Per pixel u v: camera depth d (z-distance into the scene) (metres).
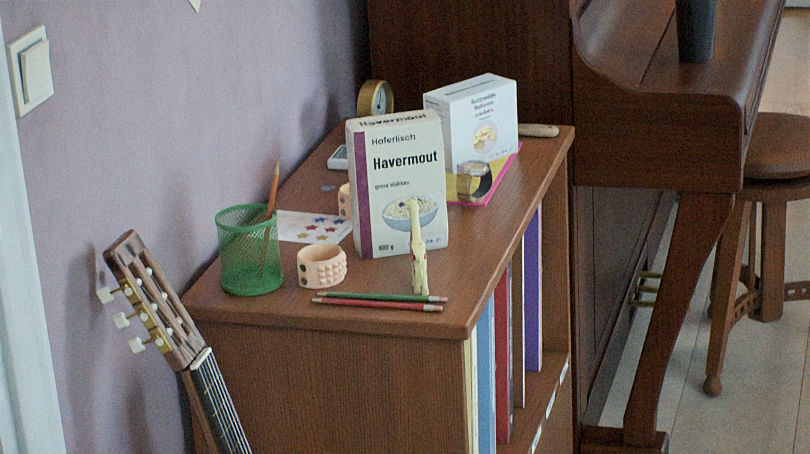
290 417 2.243
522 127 2.725
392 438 2.213
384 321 2.137
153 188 2.177
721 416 3.426
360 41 2.994
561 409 2.846
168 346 1.992
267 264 2.289
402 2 2.847
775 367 3.604
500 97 2.599
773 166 3.330
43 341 1.865
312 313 2.165
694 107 2.781
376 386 2.188
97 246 2.030
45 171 1.893
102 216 2.038
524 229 2.414
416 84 2.897
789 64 5.496
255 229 2.190
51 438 1.905
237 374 2.239
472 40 2.840
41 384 1.877
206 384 2.027
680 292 2.929
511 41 2.822
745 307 3.531
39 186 1.881
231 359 2.232
